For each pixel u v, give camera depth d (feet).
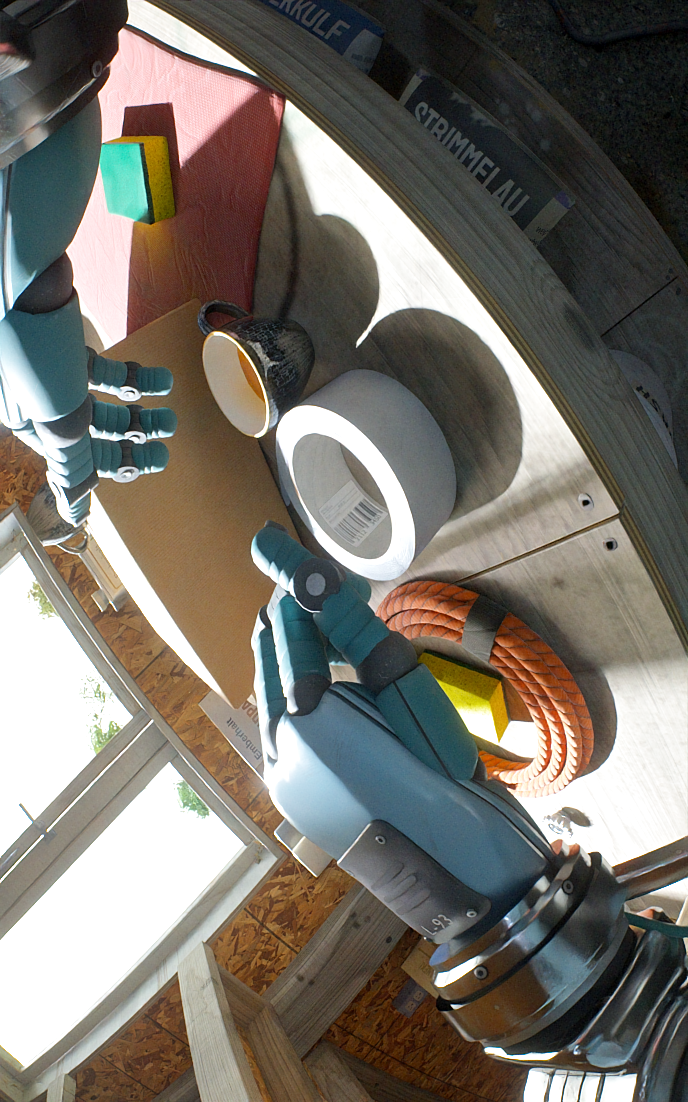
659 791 0.867
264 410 0.943
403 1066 3.158
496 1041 0.257
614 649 0.765
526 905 0.297
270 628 0.505
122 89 0.725
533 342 0.634
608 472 0.624
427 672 0.403
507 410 0.665
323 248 0.714
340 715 0.370
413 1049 3.259
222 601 1.244
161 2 0.528
